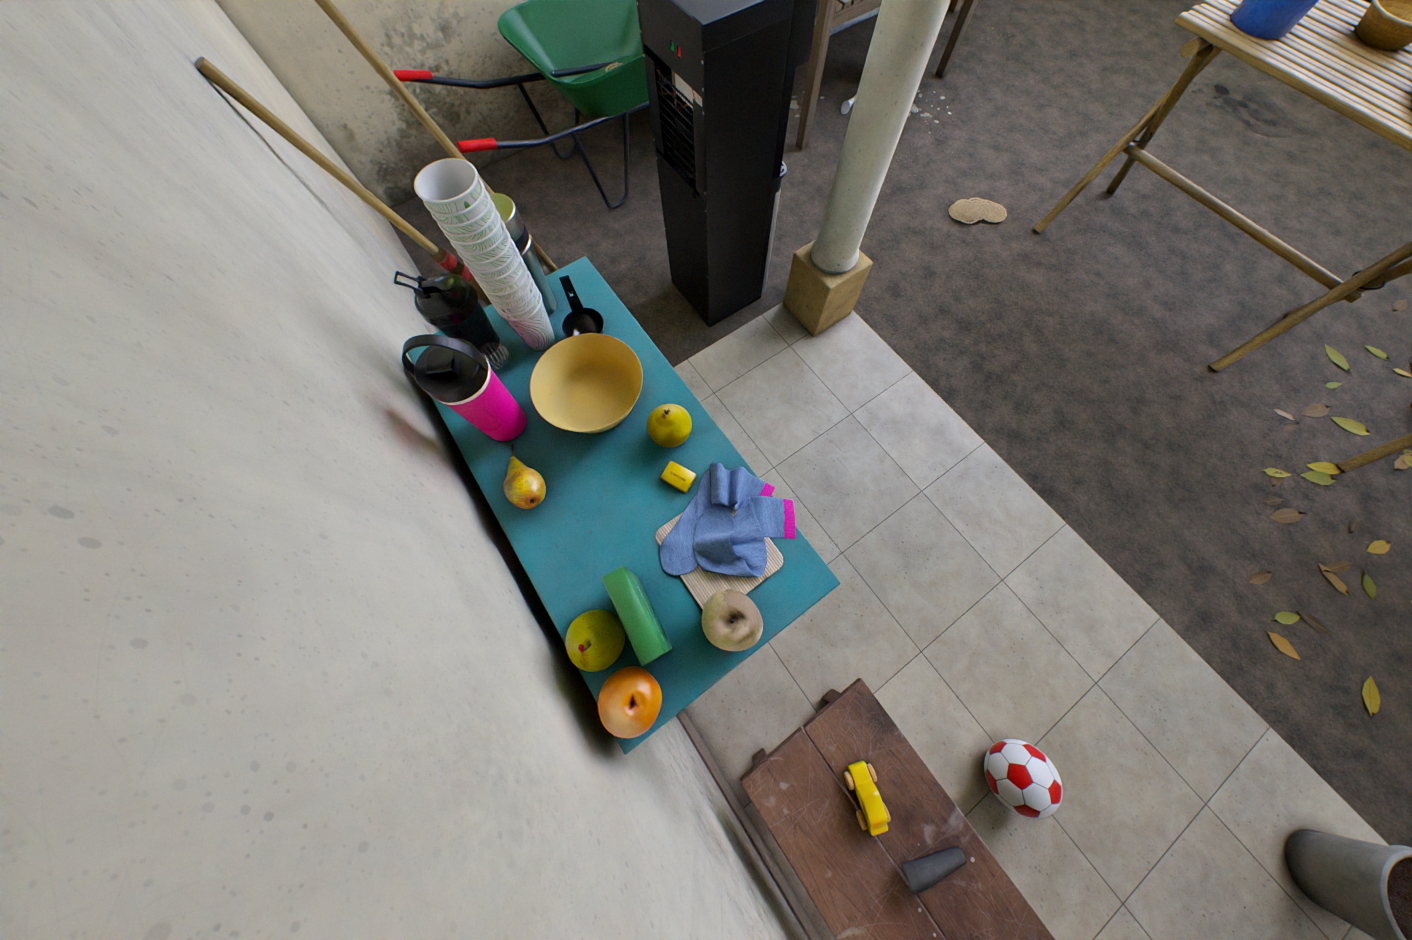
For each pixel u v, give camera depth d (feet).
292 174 3.287
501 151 7.448
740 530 2.386
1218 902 4.062
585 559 2.375
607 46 6.655
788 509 2.473
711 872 2.445
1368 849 3.746
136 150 1.537
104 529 0.742
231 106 2.908
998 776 4.055
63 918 0.480
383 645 1.178
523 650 1.957
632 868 1.673
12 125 1.092
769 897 3.262
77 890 0.499
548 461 2.574
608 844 1.619
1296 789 4.369
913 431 5.739
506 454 2.589
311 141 4.917
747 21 3.300
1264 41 4.481
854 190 4.427
